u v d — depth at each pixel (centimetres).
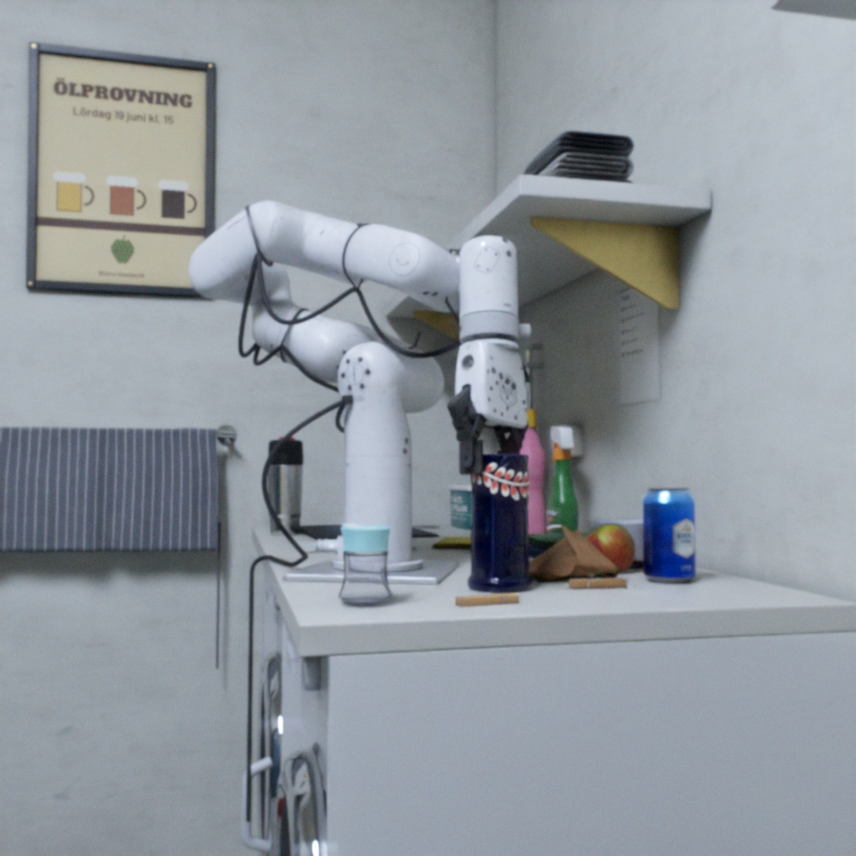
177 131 211.8
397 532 117.1
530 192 121.3
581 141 132.4
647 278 135.4
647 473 146.5
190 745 207.2
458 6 230.7
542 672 87.8
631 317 152.5
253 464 213.3
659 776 90.3
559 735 88.0
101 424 205.5
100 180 207.2
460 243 151.1
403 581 109.8
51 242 204.0
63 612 201.9
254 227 121.0
